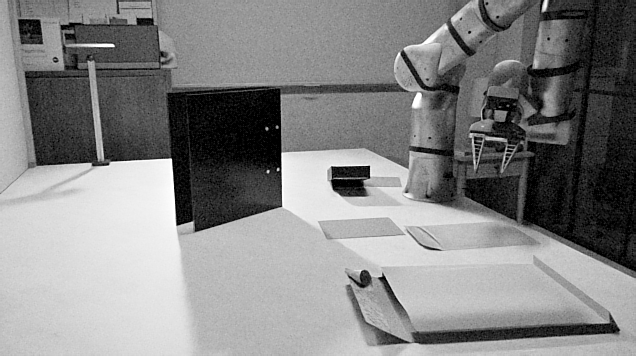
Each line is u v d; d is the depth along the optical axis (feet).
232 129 4.195
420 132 4.843
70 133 7.503
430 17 10.055
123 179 5.757
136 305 2.926
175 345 2.531
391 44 9.970
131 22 8.265
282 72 9.541
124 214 4.538
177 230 4.137
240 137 4.268
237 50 9.244
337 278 3.270
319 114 10.005
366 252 3.688
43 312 2.849
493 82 4.338
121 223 4.304
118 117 7.626
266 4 9.200
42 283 3.202
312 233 4.068
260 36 9.295
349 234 4.015
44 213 4.566
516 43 10.060
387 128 10.441
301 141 10.030
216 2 8.974
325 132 10.117
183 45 8.988
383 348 2.505
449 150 4.871
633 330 2.664
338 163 6.559
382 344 2.539
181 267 3.436
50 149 7.480
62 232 4.093
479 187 11.319
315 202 4.891
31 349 2.498
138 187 5.424
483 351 2.480
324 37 9.601
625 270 8.236
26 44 7.207
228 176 4.240
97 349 2.498
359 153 7.187
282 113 9.811
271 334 2.628
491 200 11.188
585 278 3.269
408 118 10.513
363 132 10.325
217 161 4.135
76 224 4.279
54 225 4.255
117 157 7.746
